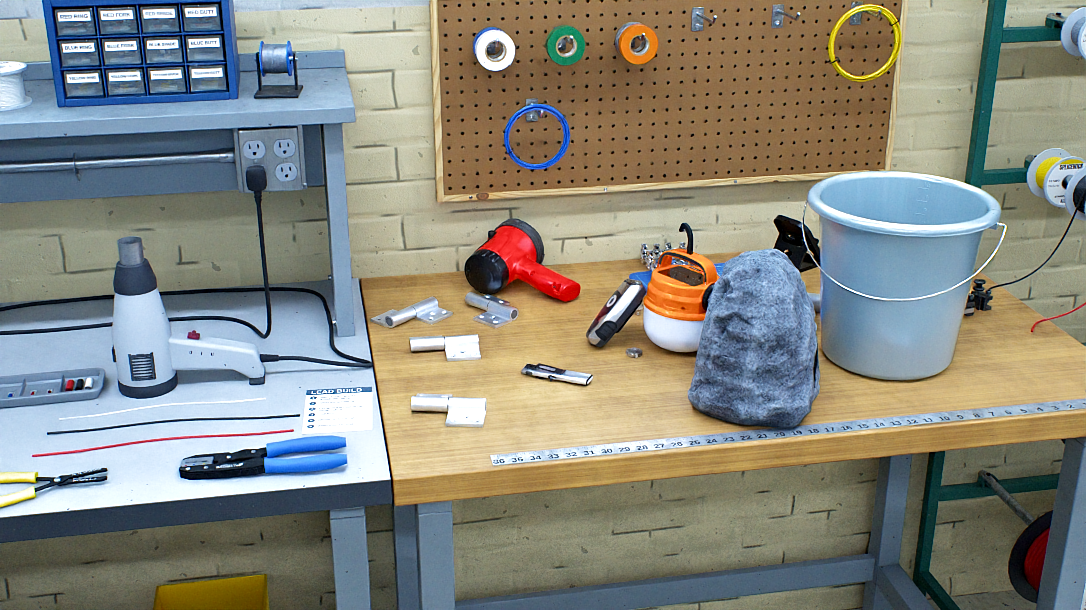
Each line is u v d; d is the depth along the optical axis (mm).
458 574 2691
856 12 2305
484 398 1885
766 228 2522
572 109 2326
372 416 1883
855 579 2799
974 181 2505
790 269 1854
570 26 2221
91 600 2551
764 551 2819
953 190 2044
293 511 1705
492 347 2107
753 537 2799
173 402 1925
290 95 2024
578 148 2356
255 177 1972
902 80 2458
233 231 2321
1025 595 2558
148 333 1905
